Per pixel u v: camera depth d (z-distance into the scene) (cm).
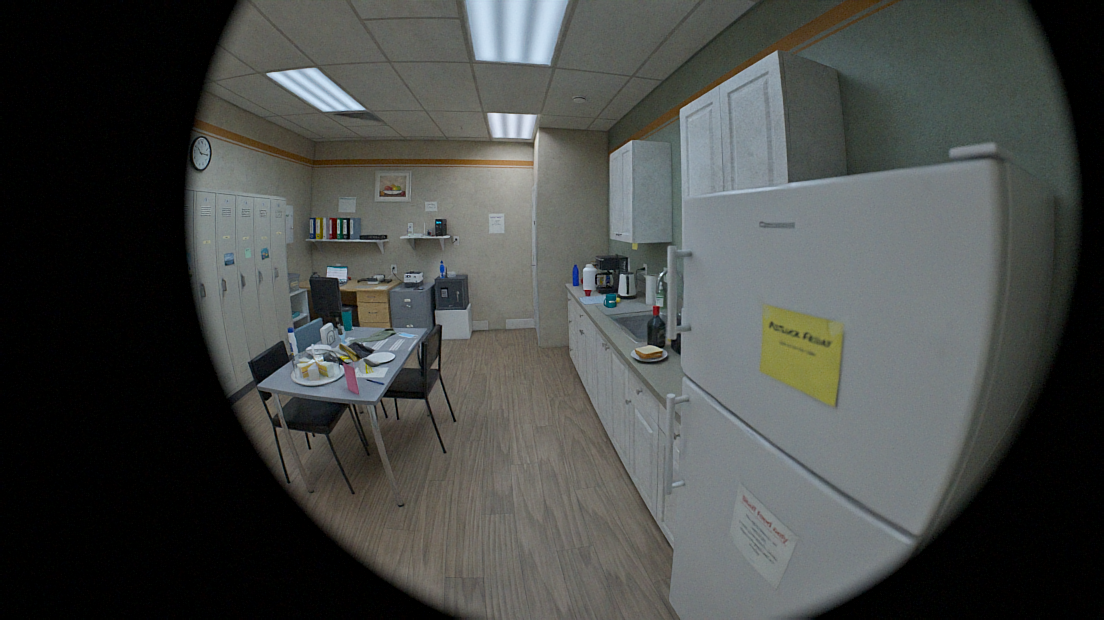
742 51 176.9
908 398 31.4
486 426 225.6
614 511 148.5
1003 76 59.2
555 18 177.6
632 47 215.4
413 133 401.8
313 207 380.7
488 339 422.7
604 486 169.8
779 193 56.3
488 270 466.5
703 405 77.3
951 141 78.5
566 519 140.3
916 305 32.5
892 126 98.5
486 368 332.8
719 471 68.2
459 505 138.5
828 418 42.8
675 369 147.9
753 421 59.3
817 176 112.0
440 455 180.7
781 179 110.1
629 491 165.6
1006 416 32.7
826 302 46.0
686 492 82.1
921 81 86.0
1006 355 27.2
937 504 22.9
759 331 60.1
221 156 187.3
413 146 435.1
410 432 199.2
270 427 142.0
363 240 384.1
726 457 66.3
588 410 261.8
